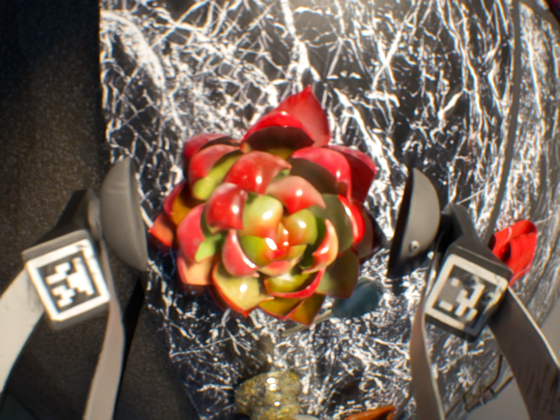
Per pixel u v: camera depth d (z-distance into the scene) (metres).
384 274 0.225
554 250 0.293
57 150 0.785
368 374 0.295
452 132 0.182
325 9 0.136
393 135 0.176
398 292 0.238
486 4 0.139
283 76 0.150
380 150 0.179
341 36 0.144
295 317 0.116
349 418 0.336
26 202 0.826
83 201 0.073
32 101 0.689
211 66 0.141
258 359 0.245
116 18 0.118
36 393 1.344
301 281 0.107
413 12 0.141
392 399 0.351
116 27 0.120
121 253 0.077
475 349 0.346
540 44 0.157
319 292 0.109
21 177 0.784
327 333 0.244
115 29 0.120
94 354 1.201
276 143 0.100
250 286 0.109
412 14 0.142
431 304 0.066
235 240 0.088
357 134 0.172
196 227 0.085
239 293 0.106
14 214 0.829
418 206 0.076
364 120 0.168
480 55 0.158
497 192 0.214
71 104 0.736
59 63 0.665
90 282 0.060
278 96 0.155
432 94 0.167
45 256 0.051
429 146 0.183
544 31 0.151
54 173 0.814
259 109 0.156
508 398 0.473
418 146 0.182
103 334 1.148
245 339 0.230
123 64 0.131
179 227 0.087
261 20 0.134
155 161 0.158
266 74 0.148
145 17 0.122
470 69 0.162
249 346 0.235
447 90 0.167
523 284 0.301
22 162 0.763
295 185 0.084
